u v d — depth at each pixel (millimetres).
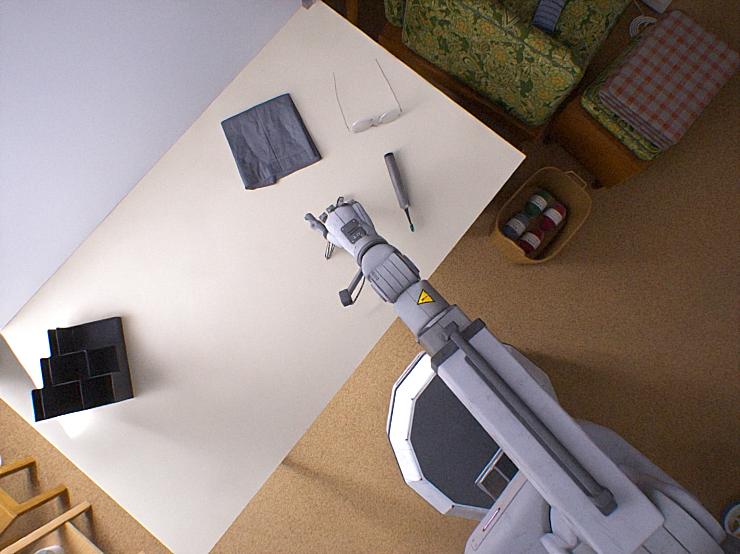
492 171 1020
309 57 1049
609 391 1749
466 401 632
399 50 1694
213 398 944
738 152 1889
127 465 923
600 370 1760
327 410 1723
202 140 1018
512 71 1424
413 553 1660
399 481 1693
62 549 1499
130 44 747
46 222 856
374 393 1734
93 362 915
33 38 613
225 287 975
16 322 958
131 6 702
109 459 924
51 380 859
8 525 1394
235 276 979
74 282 971
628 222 1841
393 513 1677
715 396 1753
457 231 1000
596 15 1482
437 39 1508
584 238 1829
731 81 1932
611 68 1522
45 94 682
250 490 921
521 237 1787
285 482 1686
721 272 1819
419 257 991
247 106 1031
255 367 953
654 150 1481
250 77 1041
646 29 1553
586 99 1513
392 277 703
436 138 1028
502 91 1536
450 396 1491
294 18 1062
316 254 988
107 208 975
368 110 1034
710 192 1864
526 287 1798
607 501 533
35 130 708
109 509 1663
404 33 1604
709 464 1719
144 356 953
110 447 927
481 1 1318
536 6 1481
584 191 1681
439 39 1502
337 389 950
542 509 701
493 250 1816
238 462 927
